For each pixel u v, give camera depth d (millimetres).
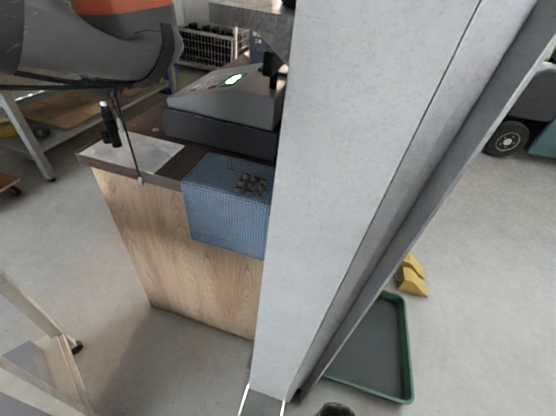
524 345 1490
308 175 395
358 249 464
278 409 1157
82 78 523
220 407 1141
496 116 286
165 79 3370
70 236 1702
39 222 1757
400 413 1194
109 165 802
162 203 849
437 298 1655
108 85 397
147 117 1024
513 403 1272
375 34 267
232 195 741
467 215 2298
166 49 370
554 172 3054
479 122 316
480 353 1431
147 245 1039
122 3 331
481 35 246
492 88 308
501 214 2360
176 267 1087
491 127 291
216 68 3961
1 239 1632
